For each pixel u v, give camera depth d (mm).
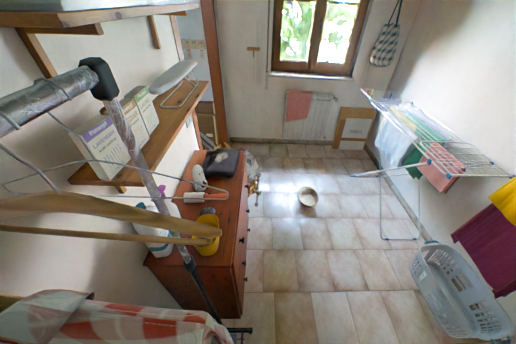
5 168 340
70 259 468
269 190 2233
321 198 2181
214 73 2113
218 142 2795
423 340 1270
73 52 467
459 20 1542
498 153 1269
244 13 1966
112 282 608
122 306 166
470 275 1387
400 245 1791
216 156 1225
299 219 1956
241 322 1304
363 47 2178
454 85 1583
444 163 1274
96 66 242
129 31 668
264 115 2682
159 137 611
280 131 2846
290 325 1306
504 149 1236
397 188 2245
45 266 410
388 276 1577
